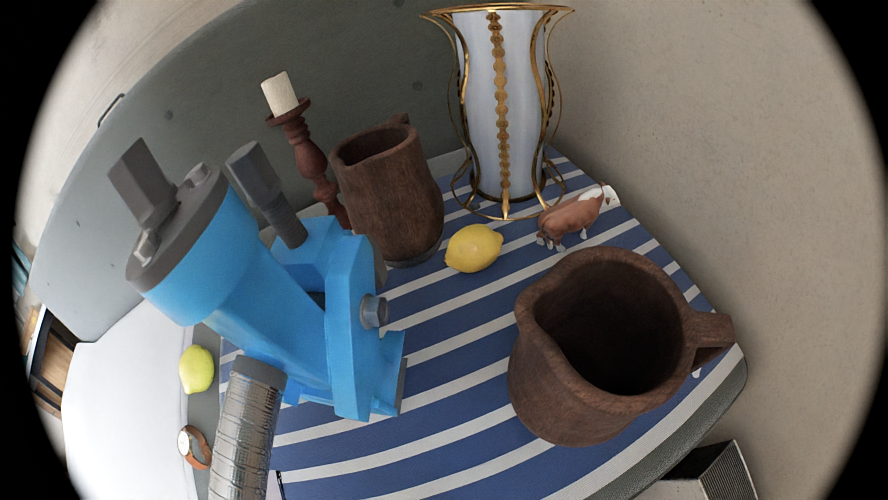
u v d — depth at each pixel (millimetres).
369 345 186
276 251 168
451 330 343
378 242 350
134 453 205
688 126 271
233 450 87
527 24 249
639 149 384
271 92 283
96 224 286
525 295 154
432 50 448
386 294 388
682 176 320
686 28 183
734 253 266
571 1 326
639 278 169
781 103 115
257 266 110
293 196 557
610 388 250
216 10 335
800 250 150
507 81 305
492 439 257
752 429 230
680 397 237
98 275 349
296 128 339
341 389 162
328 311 166
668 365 137
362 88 458
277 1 267
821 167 91
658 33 229
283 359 130
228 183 90
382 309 185
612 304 210
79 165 178
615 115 399
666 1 180
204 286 77
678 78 245
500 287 370
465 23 261
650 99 312
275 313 121
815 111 72
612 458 219
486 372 305
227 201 85
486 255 351
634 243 379
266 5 263
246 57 315
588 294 208
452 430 269
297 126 336
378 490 232
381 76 454
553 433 176
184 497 183
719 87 192
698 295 308
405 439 267
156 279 60
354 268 172
